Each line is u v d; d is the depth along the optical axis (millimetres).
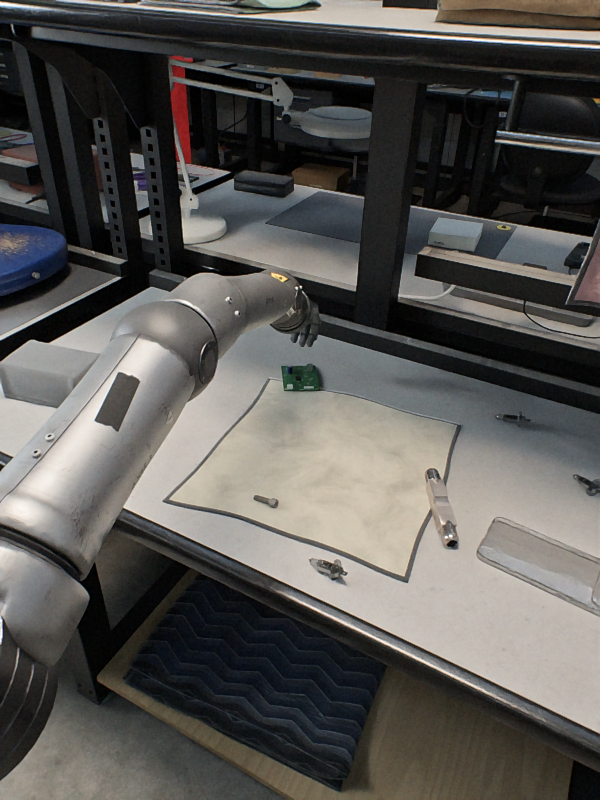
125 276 1364
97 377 455
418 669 628
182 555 741
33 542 362
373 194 1084
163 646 1306
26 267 1212
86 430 417
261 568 716
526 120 2812
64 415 428
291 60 723
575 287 644
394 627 657
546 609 682
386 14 759
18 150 1769
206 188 1956
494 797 1127
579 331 1206
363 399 995
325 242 1561
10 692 326
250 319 631
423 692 1279
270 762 1162
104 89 1167
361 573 714
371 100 4278
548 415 977
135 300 1269
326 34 630
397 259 1138
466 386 1039
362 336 1123
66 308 1238
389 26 626
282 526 766
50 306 1233
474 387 1037
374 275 1162
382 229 1108
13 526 360
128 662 1317
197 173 2030
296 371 1055
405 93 978
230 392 1007
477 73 638
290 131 3995
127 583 1640
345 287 1271
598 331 1207
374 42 612
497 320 1167
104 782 1251
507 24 639
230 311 569
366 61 630
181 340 493
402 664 636
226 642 1334
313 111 1407
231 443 896
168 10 721
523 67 564
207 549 737
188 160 3302
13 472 389
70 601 363
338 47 631
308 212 1738
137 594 1612
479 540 760
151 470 848
